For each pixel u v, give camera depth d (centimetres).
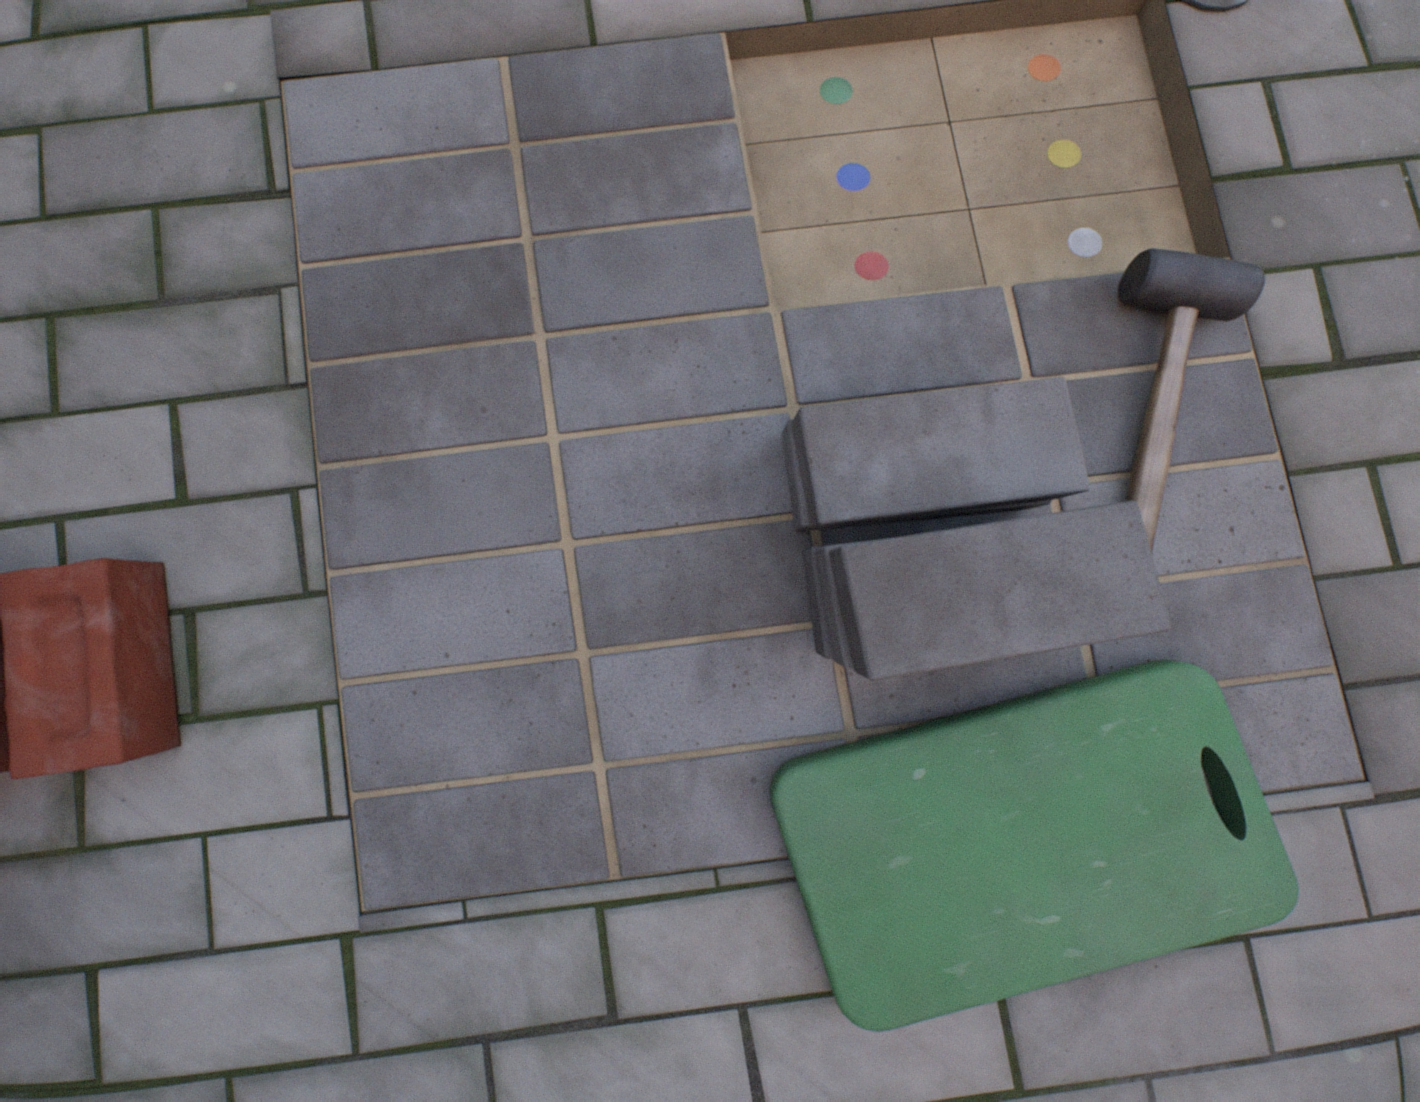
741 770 60.9
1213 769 59.5
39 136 67.9
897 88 73.0
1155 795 57.3
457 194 66.8
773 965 59.1
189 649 62.3
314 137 67.4
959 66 73.3
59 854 60.3
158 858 60.1
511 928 59.4
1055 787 57.4
